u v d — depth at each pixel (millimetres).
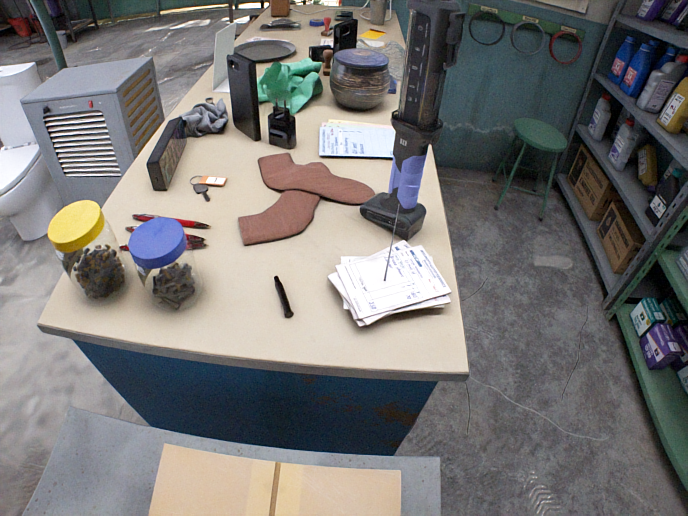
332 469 389
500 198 2011
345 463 511
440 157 2260
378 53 811
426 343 476
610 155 1652
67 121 1369
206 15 4835
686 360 1227
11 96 1497
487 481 1135
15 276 1616
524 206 2098
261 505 358
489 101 1963
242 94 711
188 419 716
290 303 509
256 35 1266
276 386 553
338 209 634
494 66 1810
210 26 4367
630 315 1465
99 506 433
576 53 1666
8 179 1449
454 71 1863
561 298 1665
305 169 673
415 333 485
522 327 1558
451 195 2122
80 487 446
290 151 742
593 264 1819
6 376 1266
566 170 2217
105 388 1295
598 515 1023
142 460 488
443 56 392
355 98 818
